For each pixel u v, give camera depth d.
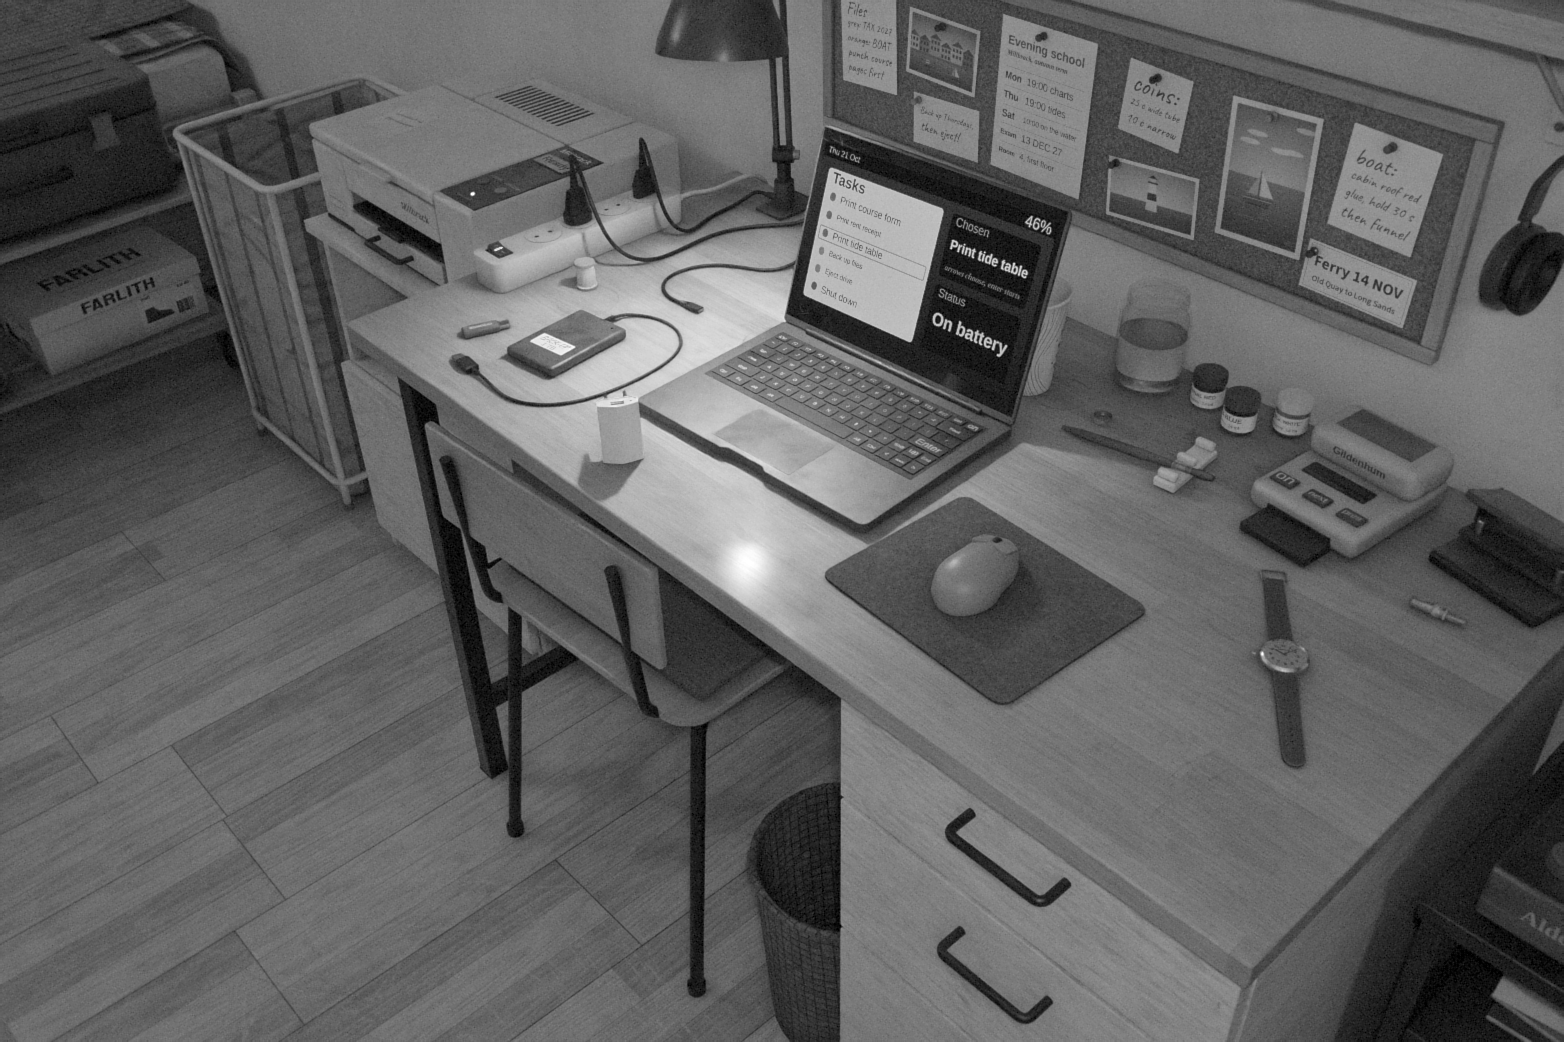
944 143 1.678
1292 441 1.423
